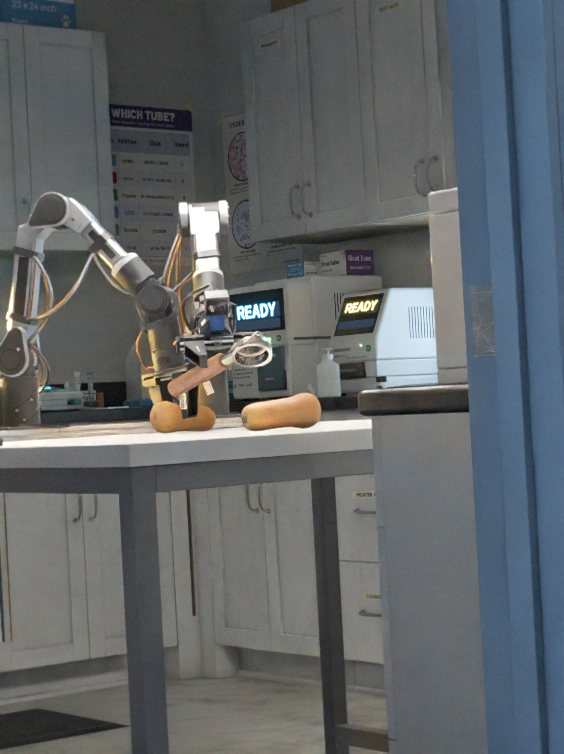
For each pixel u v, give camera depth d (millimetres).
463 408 2418
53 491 2585
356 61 5756
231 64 6815
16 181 6018
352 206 5807
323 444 2617
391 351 5604
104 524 5858
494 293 1967
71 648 5752
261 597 5786
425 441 2478
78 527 5788
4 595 5610
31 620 5675
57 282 6480
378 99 5692
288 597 5690
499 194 1956
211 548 5992
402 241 6098
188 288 6837
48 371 3391
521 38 1941
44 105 6107
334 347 5733
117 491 2453
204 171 6908
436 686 2476
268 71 6125
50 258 6405
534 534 1943
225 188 6867
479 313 2004
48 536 5727
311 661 5747
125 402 6089
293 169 6024
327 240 6273
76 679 5867
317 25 5915
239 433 2799
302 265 6055
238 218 6809
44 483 2604
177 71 6850
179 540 6032
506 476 1962
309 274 6063
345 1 5789
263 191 6169
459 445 2425
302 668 5784
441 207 2465
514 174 1948
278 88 6086
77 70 6195
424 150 5523
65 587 5757
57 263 6483
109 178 6248
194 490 6060
